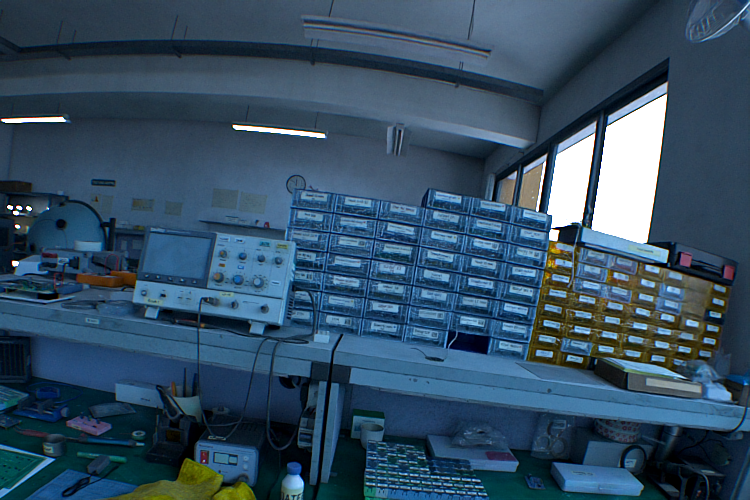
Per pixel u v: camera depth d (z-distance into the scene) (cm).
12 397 99.6
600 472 120.1
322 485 97.6
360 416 126.2
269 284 92.6
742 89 120.1
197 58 348.7
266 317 92.5
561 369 113.6
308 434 97.5
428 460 111.9
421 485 93.1
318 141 604.8
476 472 118.0
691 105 150.4
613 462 129.7
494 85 305.2
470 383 96.1
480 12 243.1
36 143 555.5
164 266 90.5
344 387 123.2
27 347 115.2
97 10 246.7
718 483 113.0
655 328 151.2
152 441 101.4
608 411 100.3
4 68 322.2
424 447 129.8
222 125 585.9
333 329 114.5
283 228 629.8
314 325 100.2
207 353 90.2
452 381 95.6
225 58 351.7
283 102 377.2
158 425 96.7
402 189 630.6
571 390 98.2
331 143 607.0
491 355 116.3
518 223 112.1
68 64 332.8
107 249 396.6
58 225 350.9
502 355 118.0
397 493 89.6
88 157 573.2
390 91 373.0
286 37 309.0
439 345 116.9
